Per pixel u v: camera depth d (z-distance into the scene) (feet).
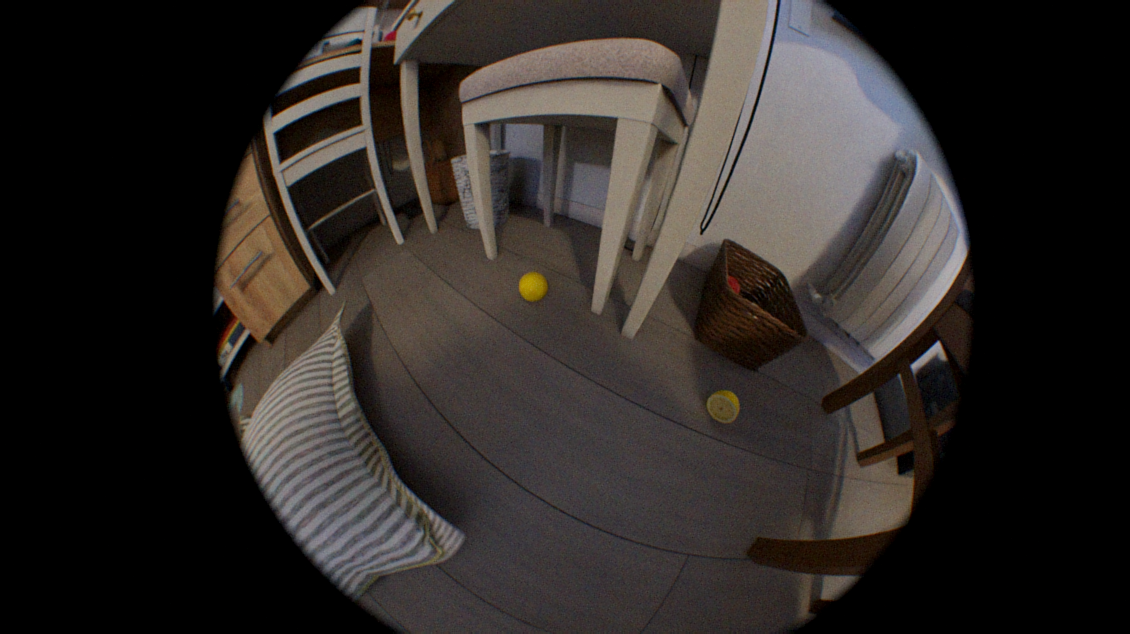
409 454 0.542
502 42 0.667
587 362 1.087
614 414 0.903
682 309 1.498
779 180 1.048
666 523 0.533
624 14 0.384
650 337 1.266
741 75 0.234
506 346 1.073
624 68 0.376
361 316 0.941
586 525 0.523
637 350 1.185
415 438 0.606
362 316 0.944
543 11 0.355
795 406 0.951
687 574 0.320
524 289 1.179
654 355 1.174
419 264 1.440
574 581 0.319
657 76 0.370
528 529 0.475
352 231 1.789
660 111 0.513
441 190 2.263
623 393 0.986
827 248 1.052
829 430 0.761
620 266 1.768
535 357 1.058
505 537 0.425
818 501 0.394
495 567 0.306
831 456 0.599
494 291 1.348
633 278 1.673
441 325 1.076
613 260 1.001
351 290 1.067
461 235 1.841
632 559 0.409
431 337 1.003
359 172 1.435
